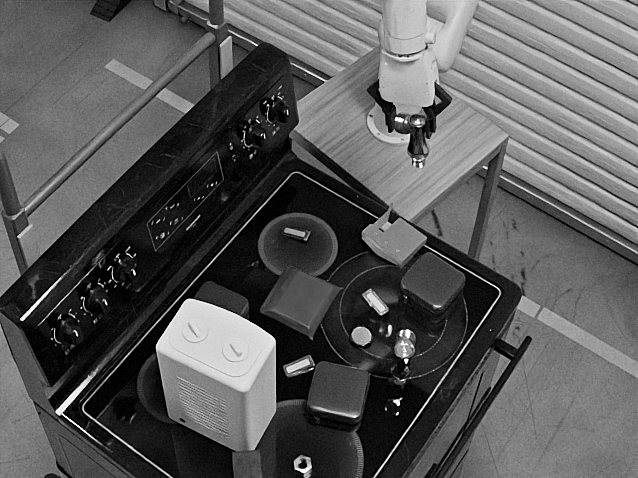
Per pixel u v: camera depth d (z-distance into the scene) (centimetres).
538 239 326.0
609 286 316.0
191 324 165.3
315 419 182.0
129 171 180.8
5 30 376.8
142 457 178.3
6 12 383.0
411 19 174.1
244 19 364.5
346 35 338.4
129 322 193.1
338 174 224.8
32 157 339.4
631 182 301.7
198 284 200.5
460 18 200.5
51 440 197.8
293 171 218.4
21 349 169.1
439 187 219.6
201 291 193.4
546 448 282.3
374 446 181.3
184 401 174.1
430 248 207.6
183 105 355.3
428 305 194.2
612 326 307.2
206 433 179.6
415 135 183.5
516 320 307.5
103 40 374.2
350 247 207.1
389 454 180.4
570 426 286.6
